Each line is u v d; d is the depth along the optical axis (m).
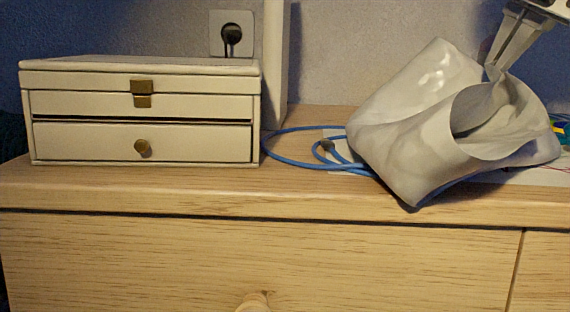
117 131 0.341
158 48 0.735
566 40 0.722
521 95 0.367
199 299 0.346
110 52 0.738
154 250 0.334
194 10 0.716
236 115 0.346
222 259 0.335
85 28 0.727
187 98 0.340
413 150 0.259
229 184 0.320
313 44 0.729
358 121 0.411
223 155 0.352
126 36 0.730
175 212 0.311
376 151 0.299
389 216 0.309
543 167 0.394
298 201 0.307
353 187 0.323
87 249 0.334
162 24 0.723
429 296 0.342
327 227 0.326
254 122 0.349
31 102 0.333
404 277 0.337
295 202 0.307
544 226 0.311
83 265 0.338
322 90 0.752
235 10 0.707
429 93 0.407
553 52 0.727
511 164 0.349
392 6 0.710
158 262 0.337
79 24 0.725
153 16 0.720
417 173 0.261
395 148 0.276
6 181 0.311
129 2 0.714
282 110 0.547
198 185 0.316
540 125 0.331
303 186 0.321
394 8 0.711
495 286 0.338
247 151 0.352
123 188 0.307
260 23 0.721
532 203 0.306
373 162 0.308
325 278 0.339
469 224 0.311
